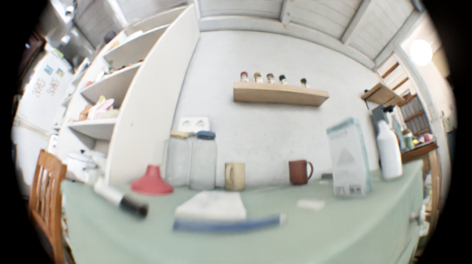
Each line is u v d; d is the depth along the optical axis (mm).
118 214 71
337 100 620
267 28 853
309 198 182
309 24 777
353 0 337
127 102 246
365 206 69
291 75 676
